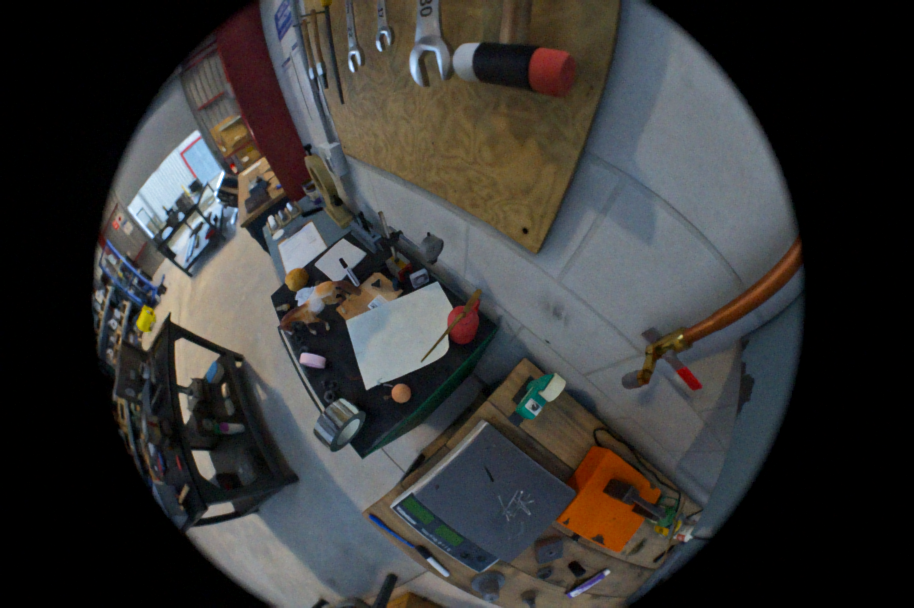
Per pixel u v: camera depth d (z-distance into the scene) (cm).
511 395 50.4
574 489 32.0
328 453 108.3
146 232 158.5
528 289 39.1
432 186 35.9
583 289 28.4
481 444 36.7
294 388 130.1
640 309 21.7
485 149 22.7
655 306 19.4
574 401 48.2
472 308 47.8
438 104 21.3
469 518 28.3
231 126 244.7
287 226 87.8
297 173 93.5
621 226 18.0
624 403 35.1
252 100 45.1
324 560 59.6
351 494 94.6
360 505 91.0
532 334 48.8
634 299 21.7
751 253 5.9
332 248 69.8
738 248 7.2
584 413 46.2
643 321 22.1
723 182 6.1
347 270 55.0
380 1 7.8
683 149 7.9
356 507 89.8
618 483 26.2
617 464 31.1
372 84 24.3
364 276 61.7
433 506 29.9
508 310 50.1
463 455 35.6
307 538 68.6
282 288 62.5
